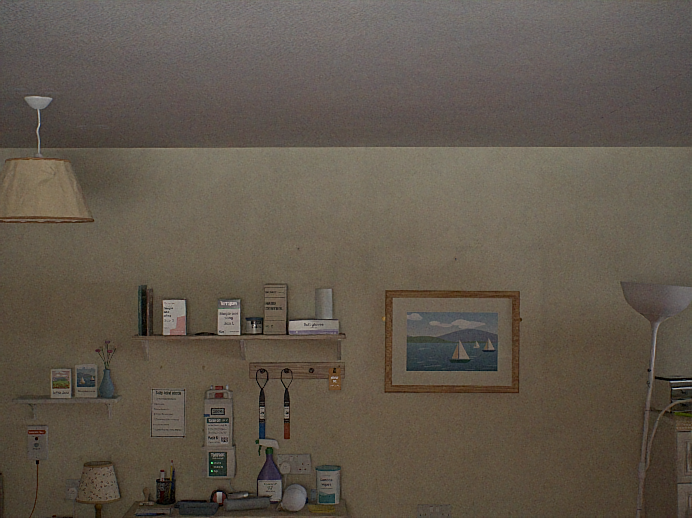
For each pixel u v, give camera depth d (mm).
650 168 5323
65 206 3665
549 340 5305
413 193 5300
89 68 3233
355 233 5293
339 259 5290
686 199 5325
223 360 5274
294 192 5289
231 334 5137
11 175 3676
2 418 5251
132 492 5259
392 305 5280
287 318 5282
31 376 5256
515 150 5312
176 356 5270
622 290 4998
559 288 5309
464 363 5289
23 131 4652
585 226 5314
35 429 5224
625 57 3102
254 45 2916
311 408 5280
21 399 5082
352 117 4276
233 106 3981
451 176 5305
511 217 5308
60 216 3641
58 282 5263
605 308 5312
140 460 5261
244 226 5283
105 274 5268
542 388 5302
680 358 5316
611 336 5311
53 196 3656
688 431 4820
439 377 5286
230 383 5274
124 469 5259
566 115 4246
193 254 5277
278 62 3153
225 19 2616
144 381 5266
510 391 5278
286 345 5281
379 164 5299
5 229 5261
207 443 5185
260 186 5287
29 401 5080
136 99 3811
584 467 5302
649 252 5319
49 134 4756
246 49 2968
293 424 5277
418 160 5302
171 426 5264
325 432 5280
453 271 5300
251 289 5280
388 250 5295
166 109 4046
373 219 5295
